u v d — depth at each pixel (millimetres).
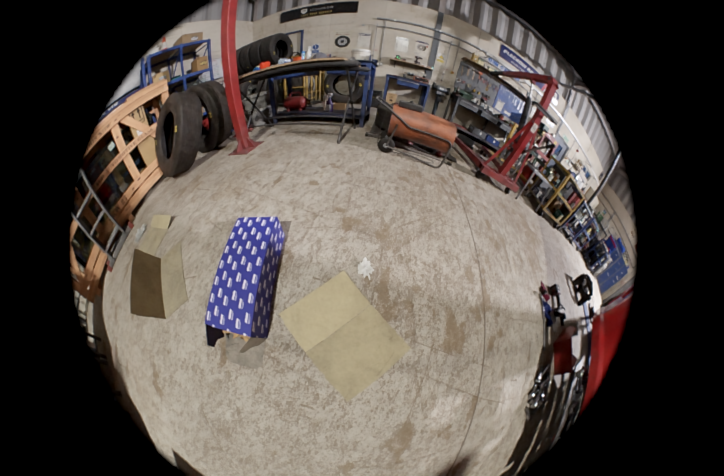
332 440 274
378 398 388
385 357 474
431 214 883
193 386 263
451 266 700
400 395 393
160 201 820
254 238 543
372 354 479
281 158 1120
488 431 201
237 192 872
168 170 829
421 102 2607
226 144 1416
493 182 1390
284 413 320
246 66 1522
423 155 1377
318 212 809
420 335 523
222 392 303
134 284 259
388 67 2084
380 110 1511
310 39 1507
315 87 2435
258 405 316
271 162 1084
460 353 474
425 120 950
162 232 637
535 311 552
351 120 1880
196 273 551
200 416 182
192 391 245
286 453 203
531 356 392
